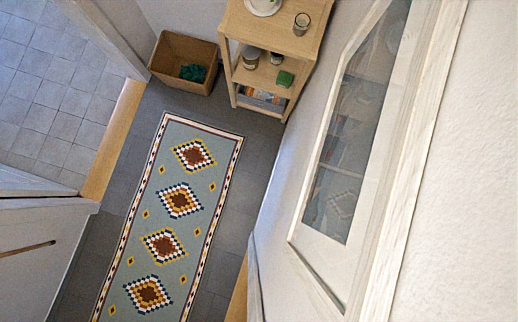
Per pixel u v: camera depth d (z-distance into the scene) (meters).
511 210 0.119
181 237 1.819
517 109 0.132
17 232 1.257
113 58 1.658
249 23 1.035
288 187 0.842
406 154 0.182
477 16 0.186
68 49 1.987
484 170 0.138
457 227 0.143
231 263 1.807
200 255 1.805
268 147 1.909
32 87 1.947
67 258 1.697
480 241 0.128
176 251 1.807
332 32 0.989
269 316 0.520
